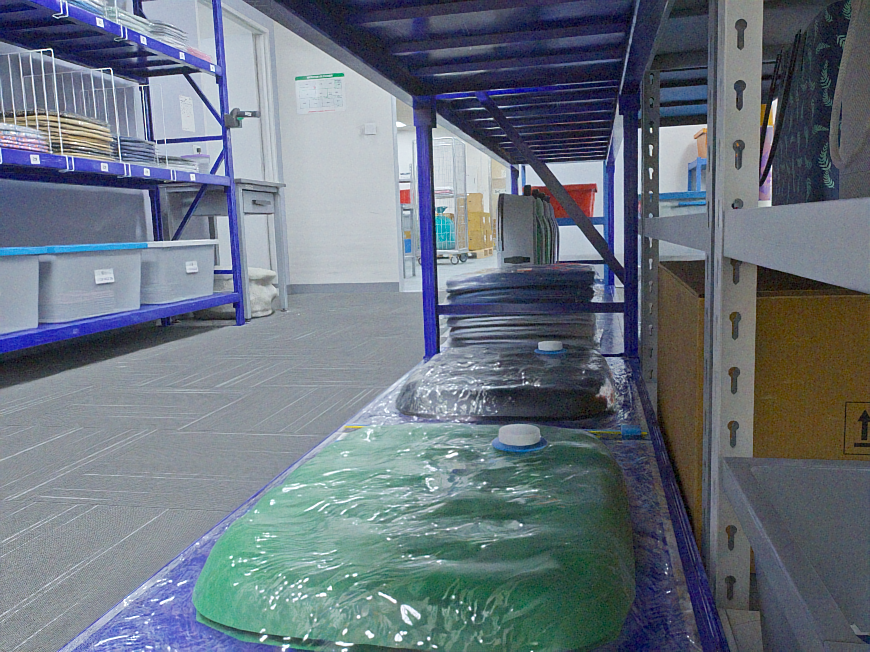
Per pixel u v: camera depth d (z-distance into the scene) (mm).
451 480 757
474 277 1811
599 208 5392
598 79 1570
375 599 539
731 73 630
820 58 1090
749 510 515
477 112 2043
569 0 1008
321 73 5744
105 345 3455
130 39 3090
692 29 1371
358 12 1067
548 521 654
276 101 5814
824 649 347
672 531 720
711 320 683
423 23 1141
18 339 2479
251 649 542
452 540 613
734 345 662
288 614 547
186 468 1561
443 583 542
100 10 3108
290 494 738
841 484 586
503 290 1804
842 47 1060
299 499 723
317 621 541
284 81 5817
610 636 540
